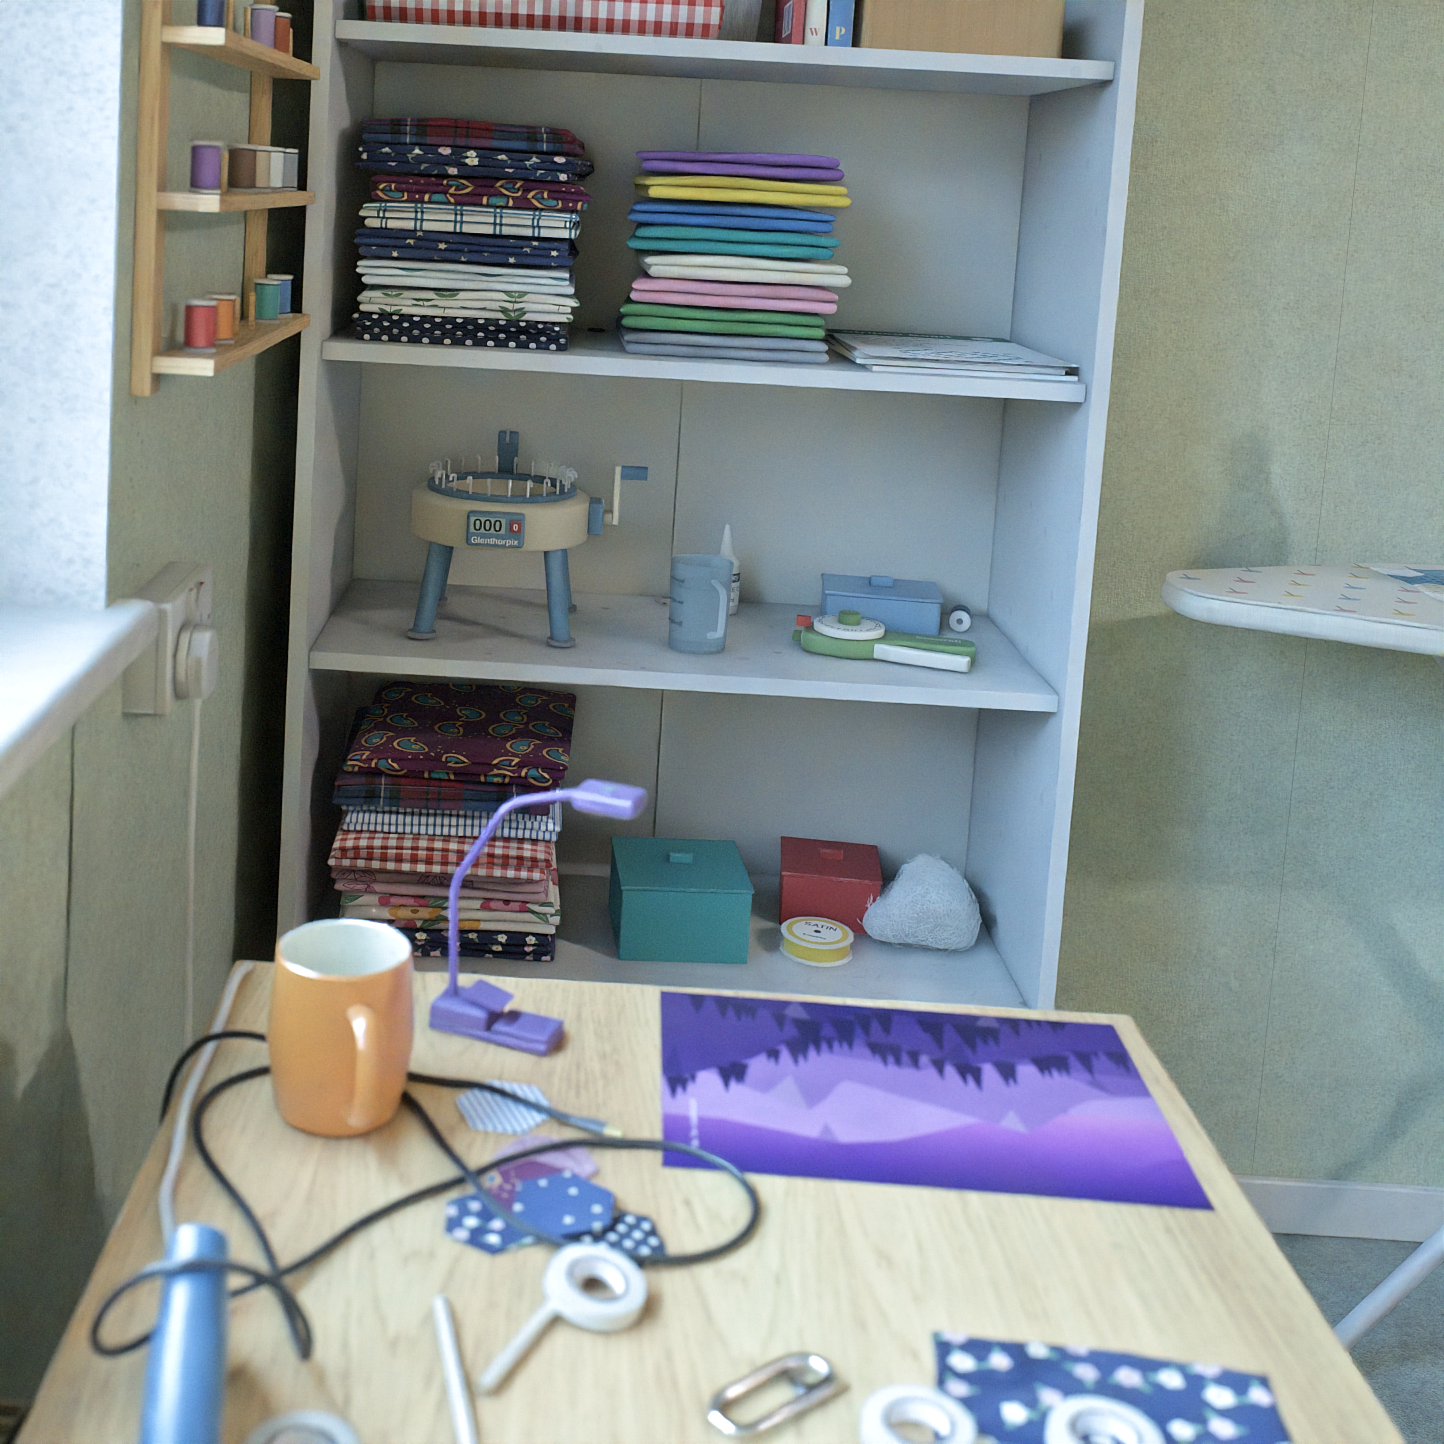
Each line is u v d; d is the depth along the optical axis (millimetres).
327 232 1753
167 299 1384
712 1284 856
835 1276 867
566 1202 905
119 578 1286
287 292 1656
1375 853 2161
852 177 2055
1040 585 1874
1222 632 2136
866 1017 1141
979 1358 811
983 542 2097
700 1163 960
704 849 1987
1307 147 2072
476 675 1786
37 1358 1188
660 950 1882
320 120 1714
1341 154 2072
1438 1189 2196
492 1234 882
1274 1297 870
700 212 1791
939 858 1999
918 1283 865
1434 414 2103
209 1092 997
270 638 1958
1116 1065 1095
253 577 1831
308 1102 959
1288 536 2122
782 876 1990
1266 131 2071
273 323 1588
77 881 1219
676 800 2138
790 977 1864
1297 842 2162
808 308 1770
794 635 1909
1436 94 2063
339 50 1764
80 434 1240
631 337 1789
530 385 2088
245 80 1641
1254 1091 2197
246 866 1889
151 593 1334
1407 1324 2034
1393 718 2143
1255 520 2120
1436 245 2081
